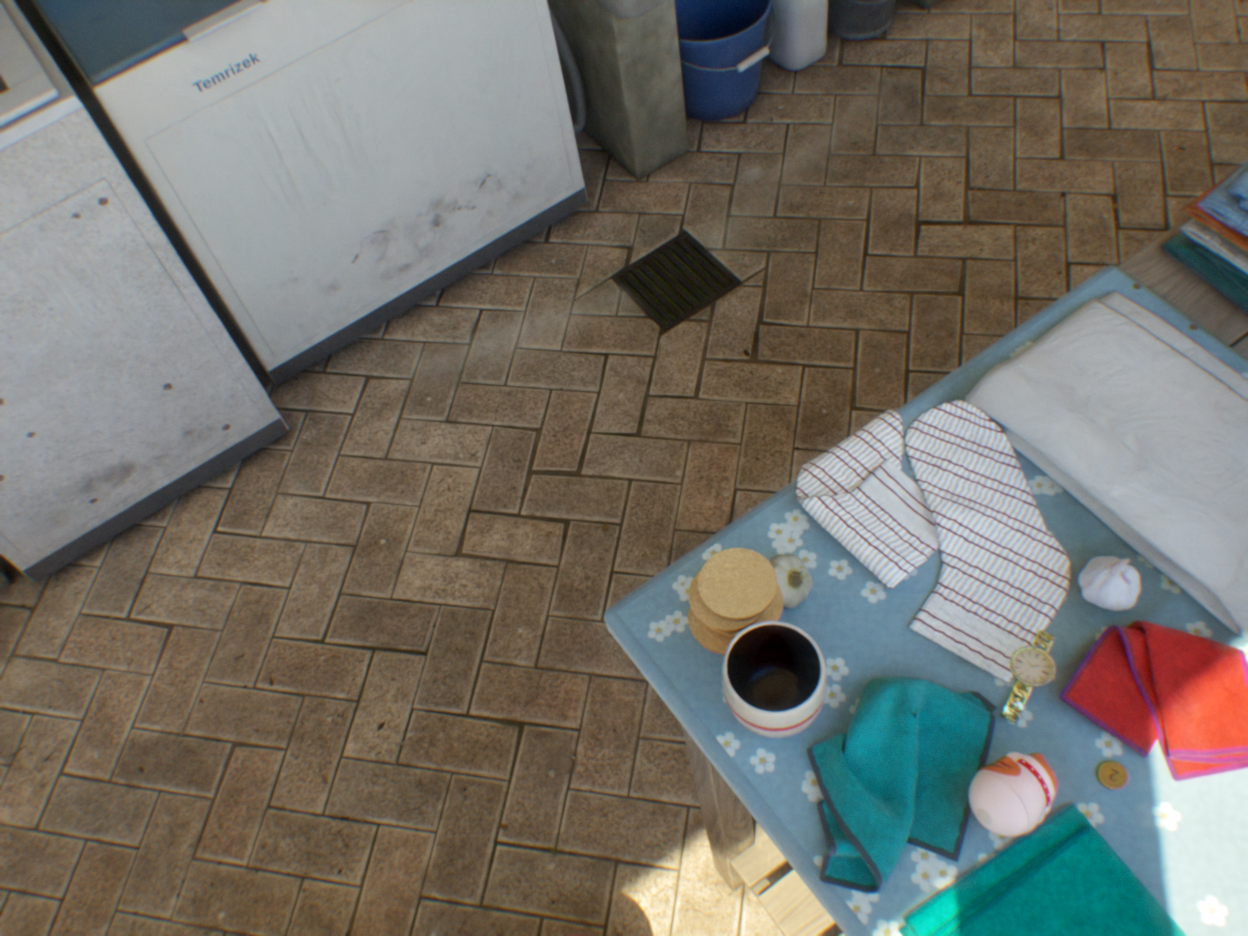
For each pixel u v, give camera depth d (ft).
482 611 6.956
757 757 3.348
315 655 6.938
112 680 7.025
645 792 6.227
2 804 6.671
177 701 6.891
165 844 6.416
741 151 8.855
